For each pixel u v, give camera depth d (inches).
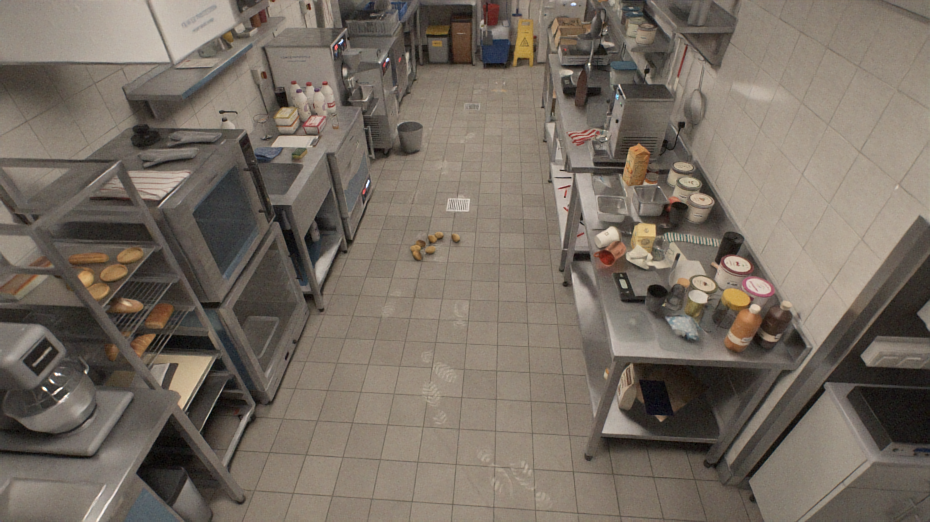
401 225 158.64
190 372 85.39
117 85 90.17
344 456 97.76
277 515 89.23
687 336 74.01
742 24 90.95
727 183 94.73
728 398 91.44
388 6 226.32
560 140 137.47
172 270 75.24
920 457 59.93
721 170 97.44
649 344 73.55
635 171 105.99
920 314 58.15
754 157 85.11
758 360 70.83
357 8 233.60
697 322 76.76
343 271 141.58
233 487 86.89
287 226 113.54
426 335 121.99
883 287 56.33
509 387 109.57
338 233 142.75
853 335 62.01
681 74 120.70
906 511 67.90
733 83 93.66
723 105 97.54
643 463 95.33
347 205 139.83
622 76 151.28
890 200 55.44
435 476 94.21
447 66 277.42
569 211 125.22
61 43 53.94
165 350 89.59
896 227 54.48
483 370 113.34
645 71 141.88
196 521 83.74
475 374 112.51
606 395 80.72
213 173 79.41
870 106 58.90
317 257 134.50
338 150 130.88
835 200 64.42
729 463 90.23
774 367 71.11
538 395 107.79
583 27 202.40
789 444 76.78
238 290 88.74
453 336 121.55
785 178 75.75
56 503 57.05
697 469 94.18
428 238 150.43
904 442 58.49
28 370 53.24
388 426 102.71
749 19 88.44
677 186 101.28
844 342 63.00
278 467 96.29
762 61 83.55
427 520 88.00
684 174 104.74
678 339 74.18
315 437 101.11
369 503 90.54
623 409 94.33
